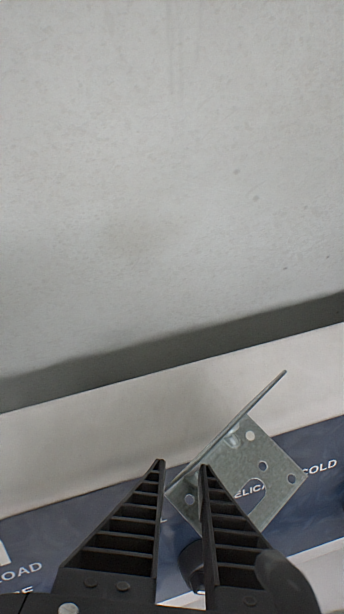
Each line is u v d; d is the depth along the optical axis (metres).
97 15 0.339
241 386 0.381
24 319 0.500
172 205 0.462
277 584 0.077
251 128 0.432
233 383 0.383
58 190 0.417
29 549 0.351
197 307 0.565
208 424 0.359
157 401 0.373
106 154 0.408
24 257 0.451
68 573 0.173
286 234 0.530
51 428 0.360
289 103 0.427
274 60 0.398
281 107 0.427
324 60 0.410
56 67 0.353
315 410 0.370
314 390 0.377
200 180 0.452
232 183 0.465
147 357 0.598
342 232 0.553
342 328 0.417
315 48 0.401
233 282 0.555
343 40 0.404
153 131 0.407
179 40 0.366
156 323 0.562
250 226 0.507
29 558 0.355
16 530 0.339
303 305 0.620
